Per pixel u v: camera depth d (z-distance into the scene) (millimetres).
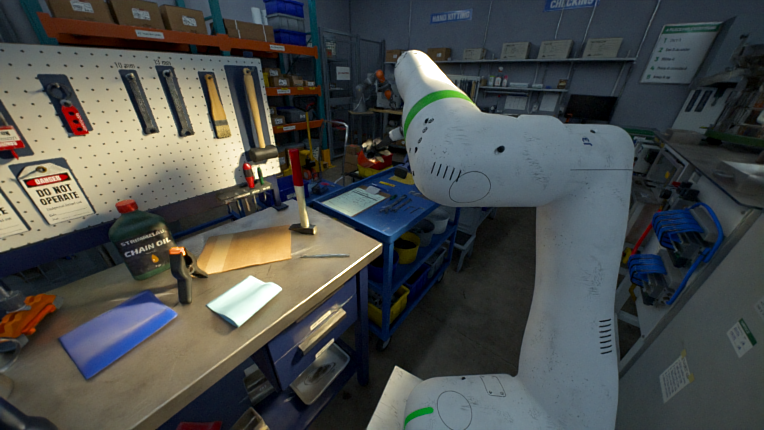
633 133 2481
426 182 296
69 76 542
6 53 473
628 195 300
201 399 1027
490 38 3689
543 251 350
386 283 1085
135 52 610
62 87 539
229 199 849
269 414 988
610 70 3023
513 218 2847
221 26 2627
